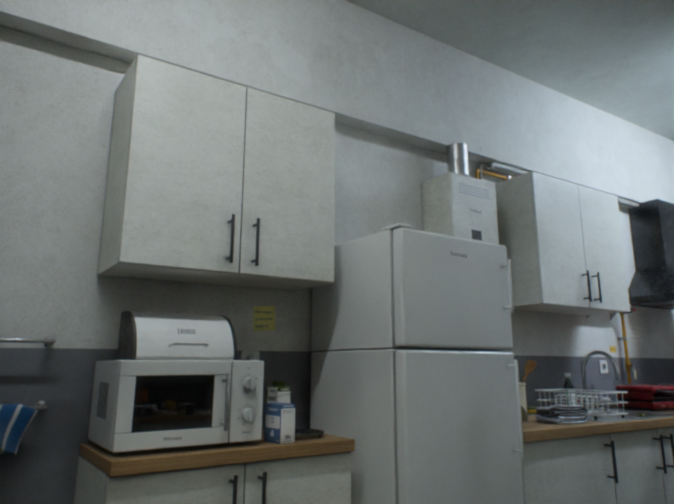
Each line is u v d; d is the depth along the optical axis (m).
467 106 3.135
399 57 2.900
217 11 2.336
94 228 2.000
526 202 3.004
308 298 2.440
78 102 2.051
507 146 3.272
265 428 1.871
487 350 2.184
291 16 2.551
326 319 2.282
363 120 2.683
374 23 2.843
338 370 2.166
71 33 1.993
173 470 1.591
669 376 3.984
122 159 1.864
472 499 1.913
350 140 2.741
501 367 2.115
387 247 2.009
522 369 3.134
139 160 1.811
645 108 3.918
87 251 1.972
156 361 1.650
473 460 1.949
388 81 2.823
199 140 1.942
